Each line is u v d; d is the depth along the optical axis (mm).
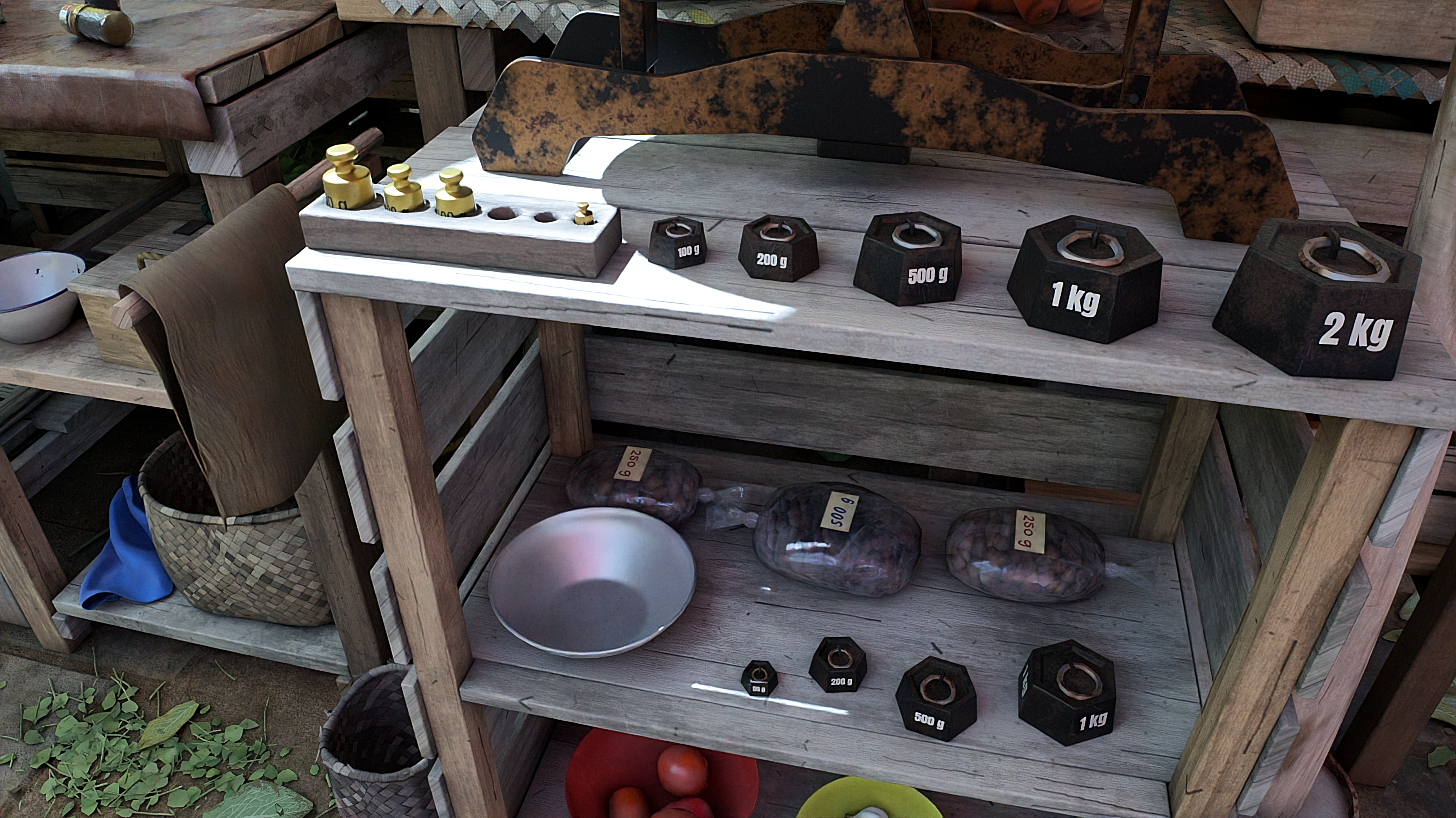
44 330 1074
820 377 987
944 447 1000
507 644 860
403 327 664
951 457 1005
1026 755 769
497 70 915
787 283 582
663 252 594
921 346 538
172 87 778
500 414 929
